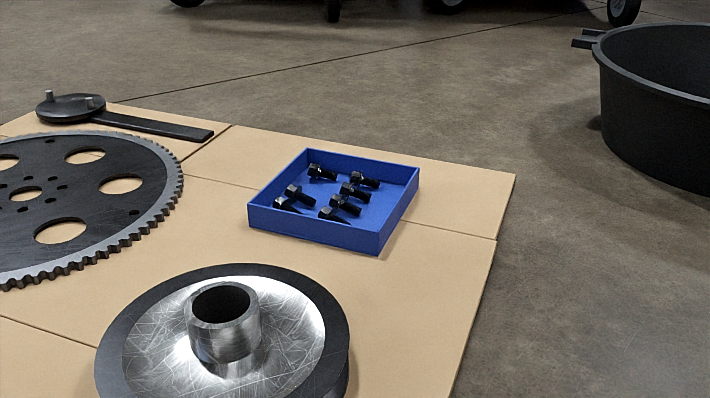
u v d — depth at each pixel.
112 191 0.708
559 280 0.582
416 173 0.693
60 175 0.725
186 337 0.453
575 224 0.670
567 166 0.792
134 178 0.737
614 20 1.402
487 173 0.756
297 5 1.582
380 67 1.142
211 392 0.412
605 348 0.504
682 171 0.727
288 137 0.844
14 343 0.492
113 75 1.089
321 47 1.252
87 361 0.475
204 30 1.360
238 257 0.597
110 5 1.564
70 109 0.885
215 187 0.719
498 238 0.644
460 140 0.860
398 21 1.445
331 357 0.435
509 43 1.290
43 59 1.167
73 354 0.481
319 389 0.410
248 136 0.846
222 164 0.771
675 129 0.704
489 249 0.612
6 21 1.414
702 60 0.961
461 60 1.184
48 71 1.106
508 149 0.835
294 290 0.502
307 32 1.353
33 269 0.561
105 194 0.687
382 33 1.351
